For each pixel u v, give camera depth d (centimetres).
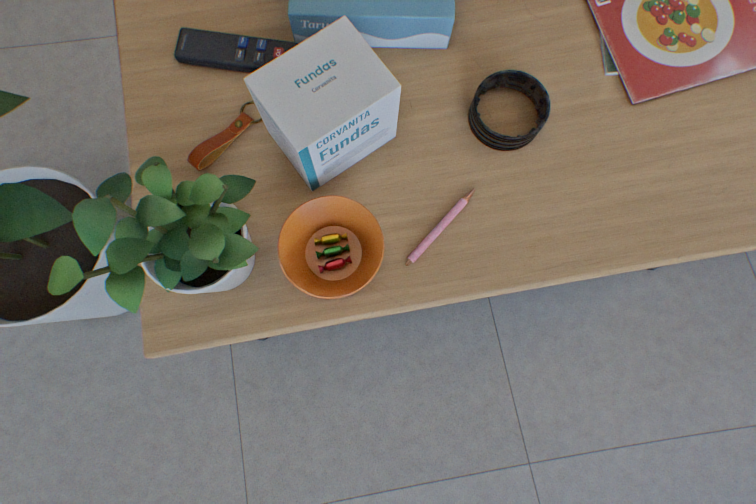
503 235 58.9
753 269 104.9
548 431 97.3
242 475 95.3
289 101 49.7
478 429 97.3
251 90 50.3
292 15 59.2
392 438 96.9
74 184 84.0
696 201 60.0
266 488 94.8
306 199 59.9
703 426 97.7
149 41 64.9
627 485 95.2
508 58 64.5
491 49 64.8
